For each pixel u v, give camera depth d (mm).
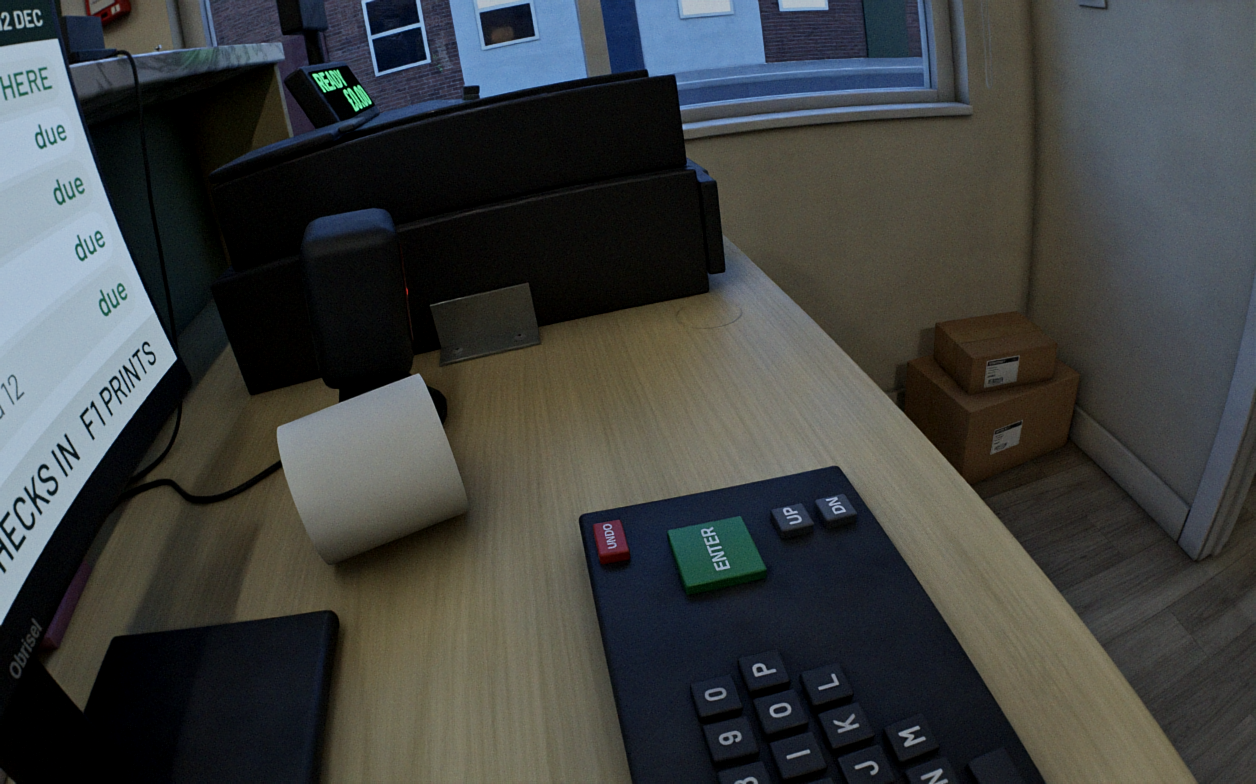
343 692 268
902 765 192
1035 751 194
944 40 1279
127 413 252
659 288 563
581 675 267
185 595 330
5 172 179
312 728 237
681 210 534
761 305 539
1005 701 217
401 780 228
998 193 1425
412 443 318
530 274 539
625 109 502
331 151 475
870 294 1500
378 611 310
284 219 492
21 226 190
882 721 209
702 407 425
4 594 148
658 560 292
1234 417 916
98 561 364
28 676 172
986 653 238
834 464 358
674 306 559
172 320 475
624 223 532
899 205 1405
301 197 487
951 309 1557
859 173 1356
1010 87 1297
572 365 497
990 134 1349
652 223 535
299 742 229
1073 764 184
